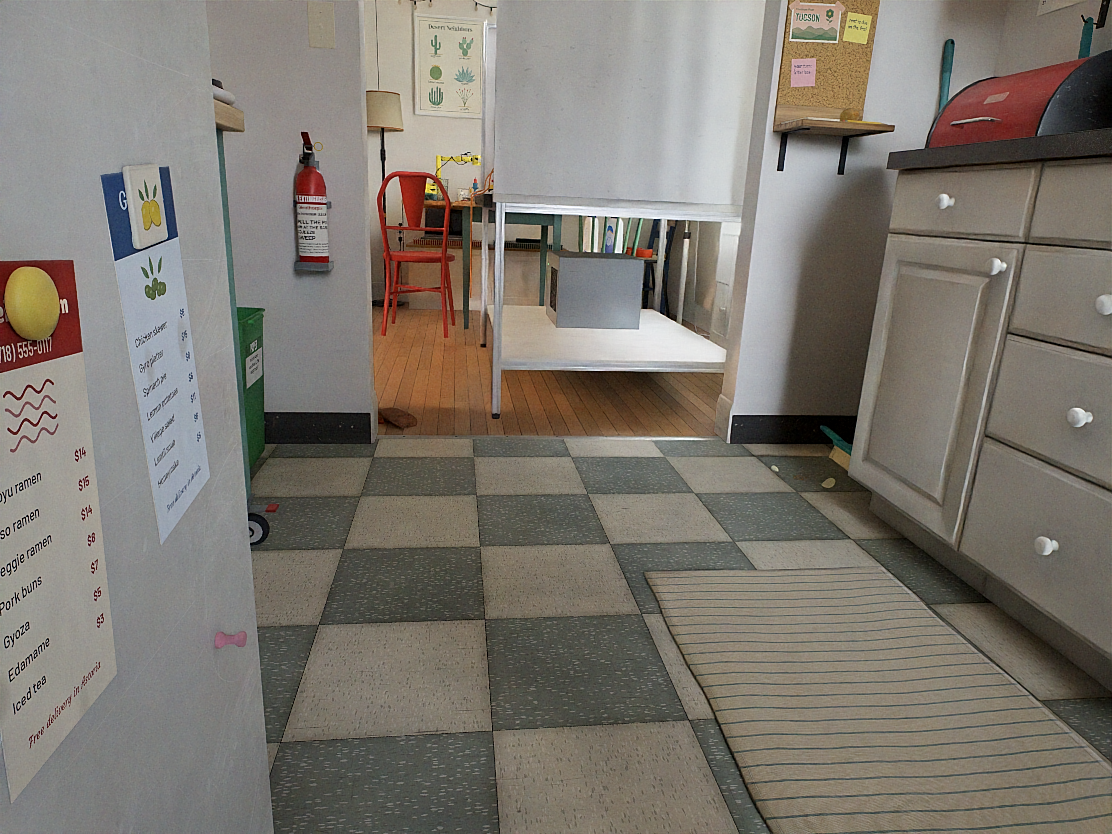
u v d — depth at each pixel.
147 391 0.423
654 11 2.305
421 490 1.968
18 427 0.298
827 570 1.609
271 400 2.246
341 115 2.044
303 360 2.224
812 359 2.446
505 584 1.504
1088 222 1.196
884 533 1.834
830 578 1.574
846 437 2.544
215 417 0.545
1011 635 1.403
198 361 0.509
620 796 0.976
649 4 2.299
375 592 1.451
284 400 2.252
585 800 0.967
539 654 1.276
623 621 1.390
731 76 2.398
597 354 2.726
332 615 1.365
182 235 0.478
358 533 1.701
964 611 1.482
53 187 0.324
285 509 1.811
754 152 2.295
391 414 2.514
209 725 0.535
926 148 1.580
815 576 1.579
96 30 0.362
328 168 2.079
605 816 0.943
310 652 1.252
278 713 1.102
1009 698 1.202
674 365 2.679
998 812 0.972
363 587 1.467
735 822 0.943
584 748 1.060
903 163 1.660
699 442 2.487
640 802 0.968
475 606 1.417
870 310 2.423
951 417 1.523
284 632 1.305
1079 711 1.191
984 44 2.223
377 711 1.116
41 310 0.295
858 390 2.501
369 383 2.271
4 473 0.289
